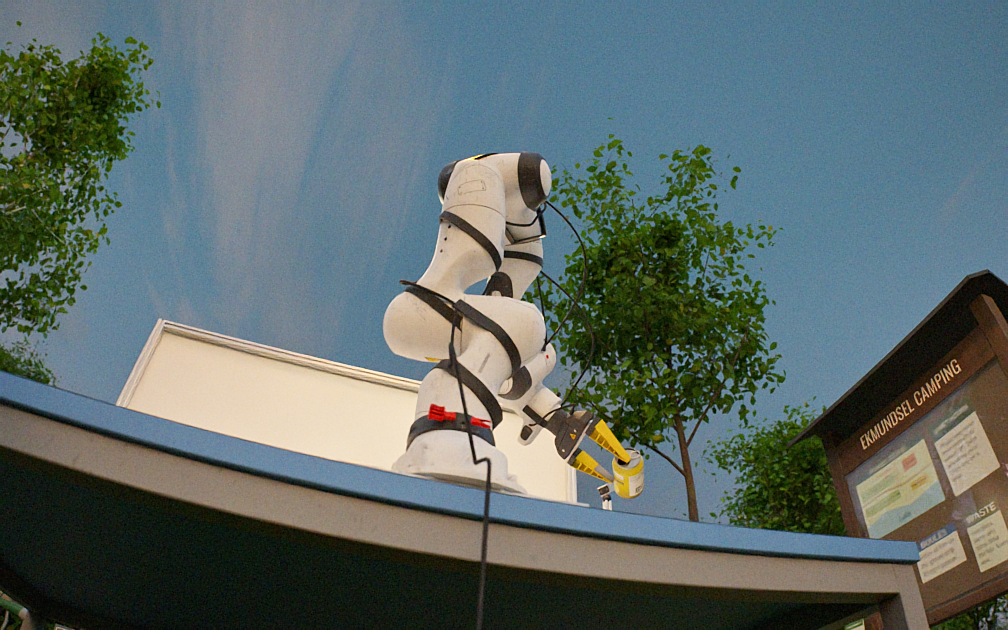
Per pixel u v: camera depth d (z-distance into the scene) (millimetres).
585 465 1322
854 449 2295
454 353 685
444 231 973
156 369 1929
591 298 4952
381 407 2127
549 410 1277
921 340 2100
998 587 1463
